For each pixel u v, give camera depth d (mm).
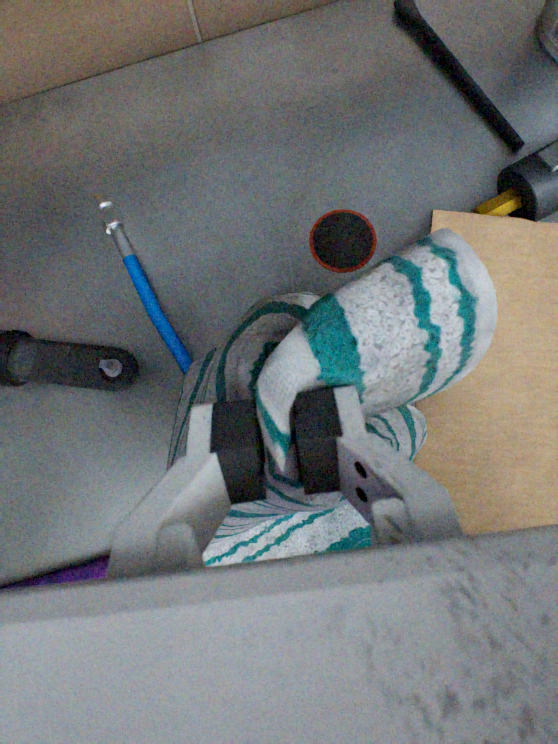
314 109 397
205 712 63
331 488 117
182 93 407
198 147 397
